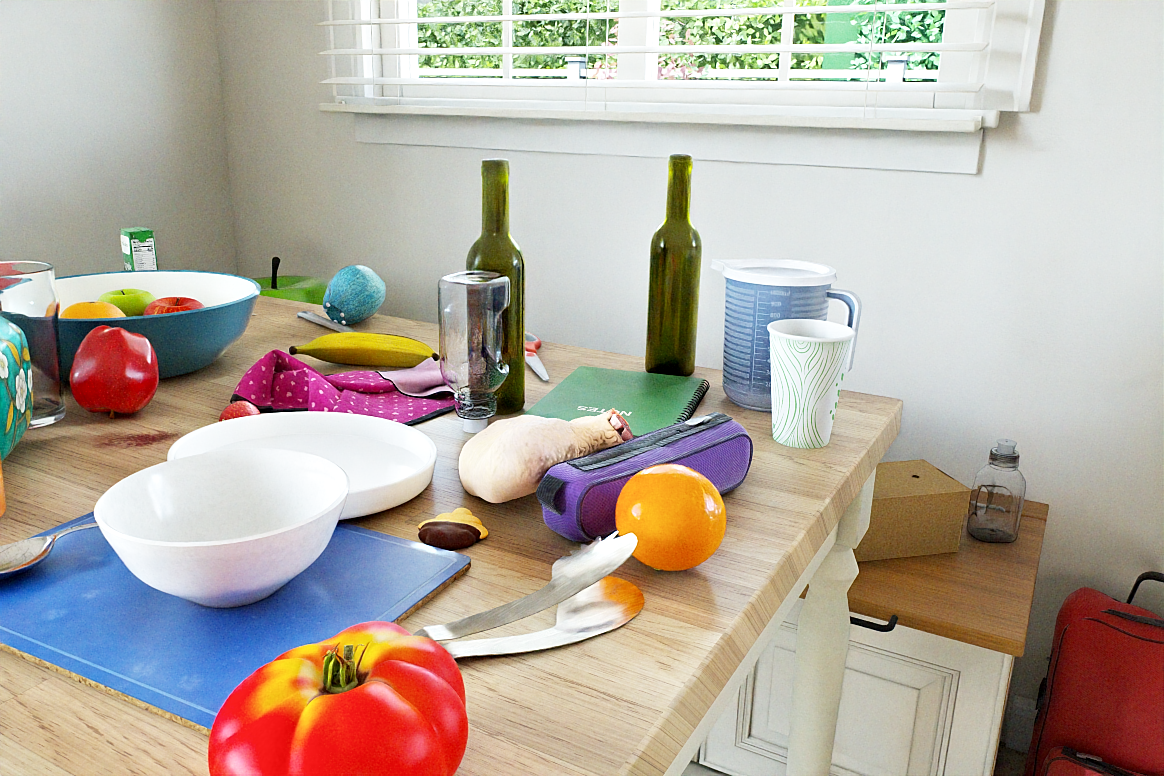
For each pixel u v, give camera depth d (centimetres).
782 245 161.9
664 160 168.8
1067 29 133.8
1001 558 131.6
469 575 62.4
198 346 101.5
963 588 123.1
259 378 94.1
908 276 152.8
